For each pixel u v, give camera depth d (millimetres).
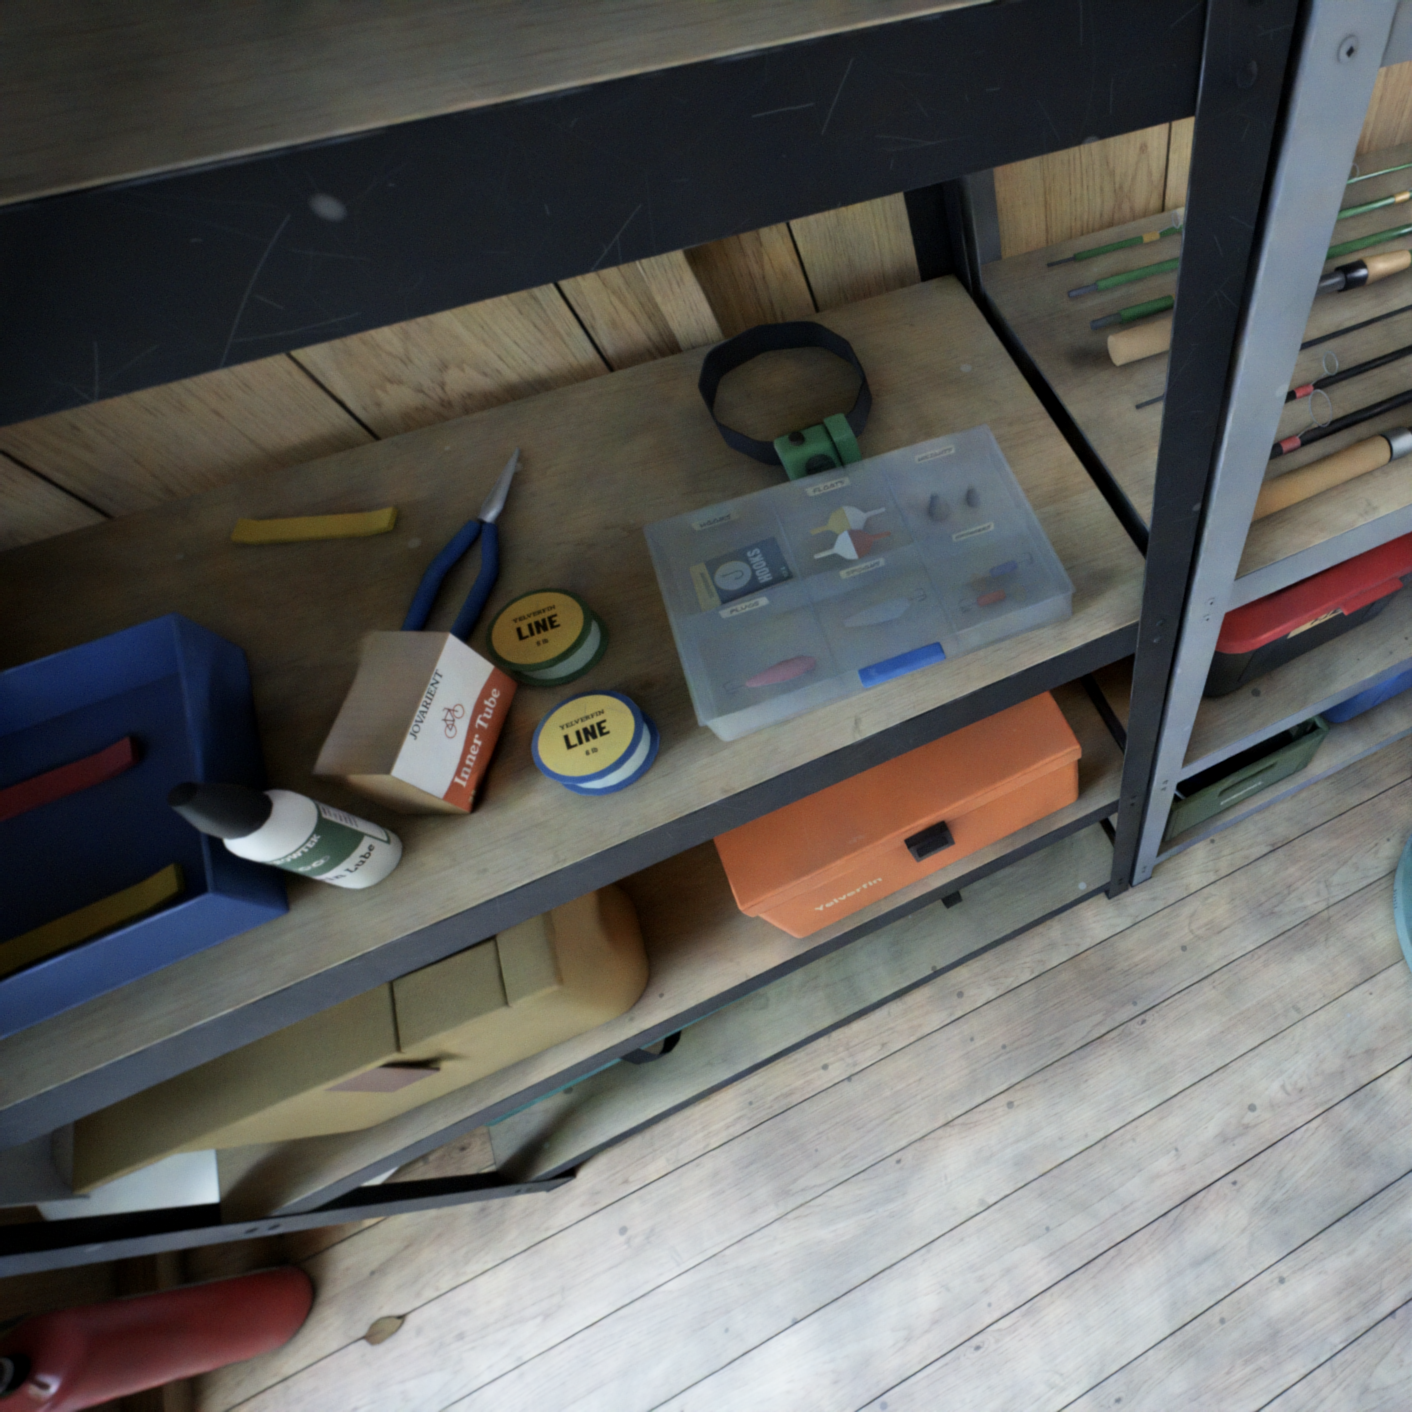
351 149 204
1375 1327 1202
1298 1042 1367
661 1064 1197
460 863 519
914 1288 1192
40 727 539
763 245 731
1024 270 792
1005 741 832
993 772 817
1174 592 609
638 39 225
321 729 553
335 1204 880
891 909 917
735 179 250
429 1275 1168
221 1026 483
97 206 191
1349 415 716
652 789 547
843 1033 1335
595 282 690
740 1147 1257
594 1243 1195
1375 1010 1396
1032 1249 1221
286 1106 648
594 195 236
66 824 513
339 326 232
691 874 921
